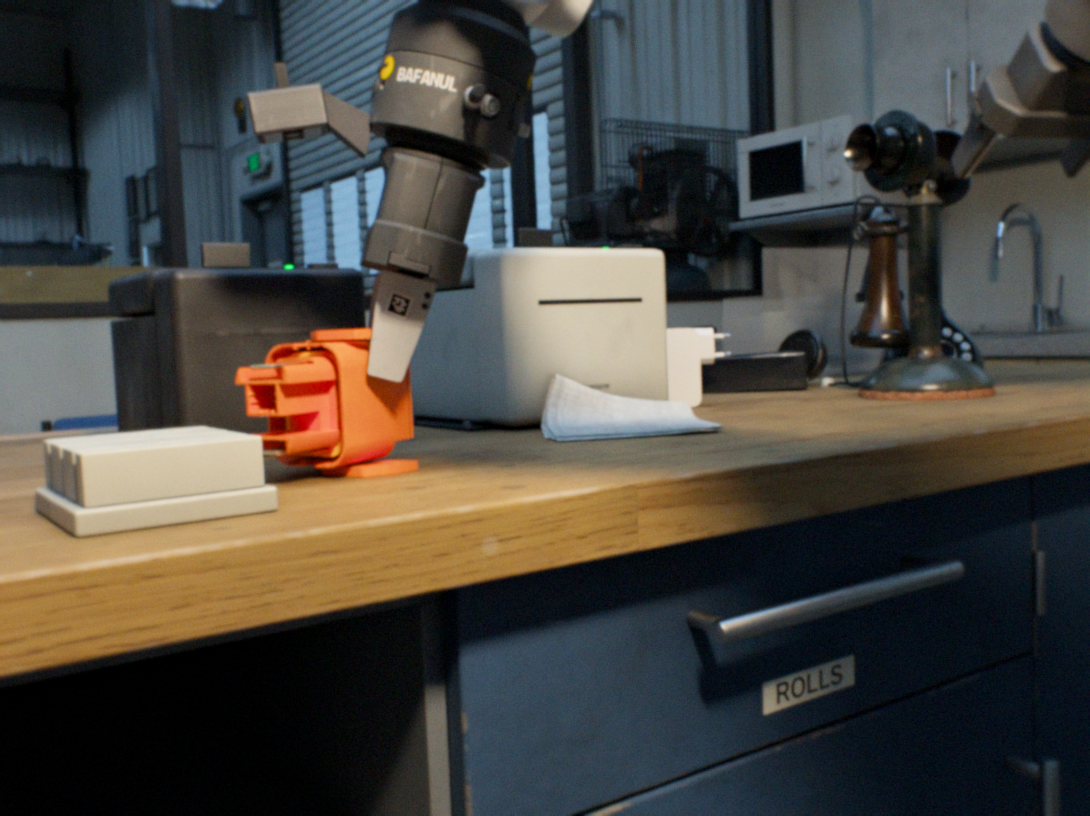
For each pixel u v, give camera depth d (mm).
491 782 547
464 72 589
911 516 735
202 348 708
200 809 678
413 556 480
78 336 2474
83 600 401
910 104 2973
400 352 608
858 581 705
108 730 824
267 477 629
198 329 706
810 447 666
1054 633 844
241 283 721
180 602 422
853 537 701
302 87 596
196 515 481
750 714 652
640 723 602
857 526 703
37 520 506
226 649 821
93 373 2495
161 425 742
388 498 529
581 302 877
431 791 550
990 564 790
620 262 899
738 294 3656
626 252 904
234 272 719
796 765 678
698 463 612
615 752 593
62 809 686
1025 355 2471
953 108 2864
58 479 504
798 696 676
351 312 767
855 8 3553
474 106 583
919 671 746
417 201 592
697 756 628
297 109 596
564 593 568
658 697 609
